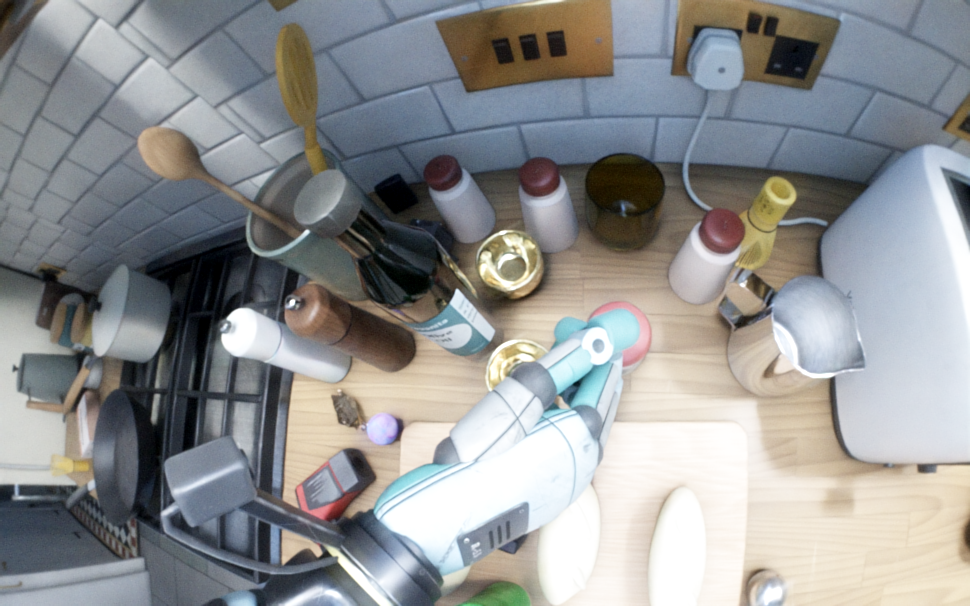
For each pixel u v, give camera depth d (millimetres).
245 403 531
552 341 397
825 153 289
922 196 150
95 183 368
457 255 442
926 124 178
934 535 239
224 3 177
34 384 590
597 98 307
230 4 180
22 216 370
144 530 1905
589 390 202
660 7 194
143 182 399
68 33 121
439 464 177
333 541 145
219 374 559
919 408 177
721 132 315
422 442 398
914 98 161
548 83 297
